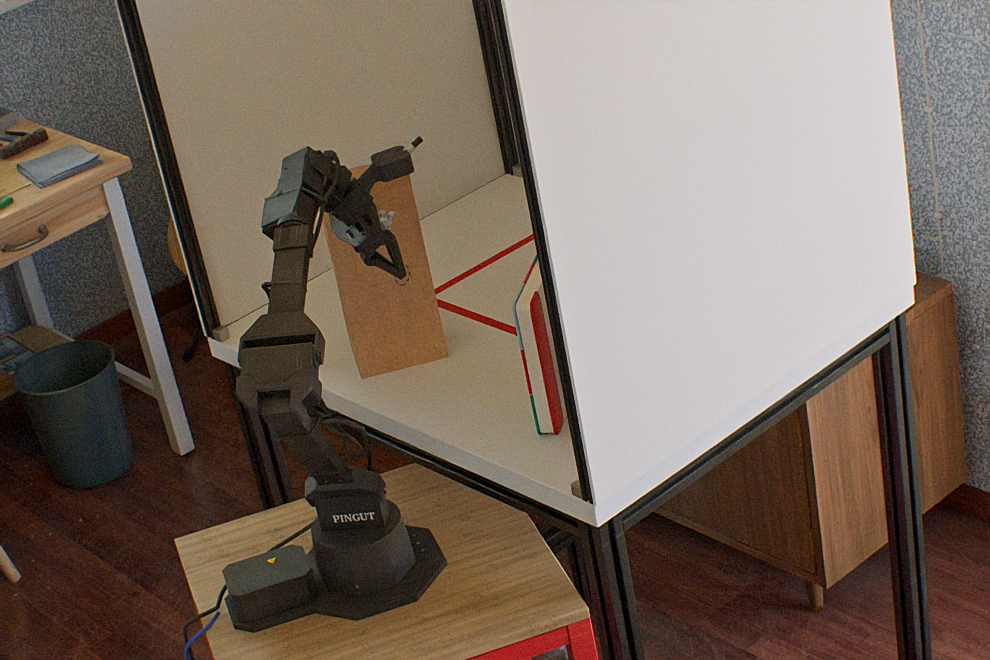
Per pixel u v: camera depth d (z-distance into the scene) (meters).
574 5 2.239
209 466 4.539
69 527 4.409
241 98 3.009
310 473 2.559
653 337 2.472
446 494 2.851
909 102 3.514
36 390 4.588
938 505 3.908
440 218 3.307
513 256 3.135
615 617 2.586
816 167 2.610
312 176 2.552
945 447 3.677
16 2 4.682
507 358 2.851
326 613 2.639
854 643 3.581
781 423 3.430
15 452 4.756
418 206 3.306
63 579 4.226
